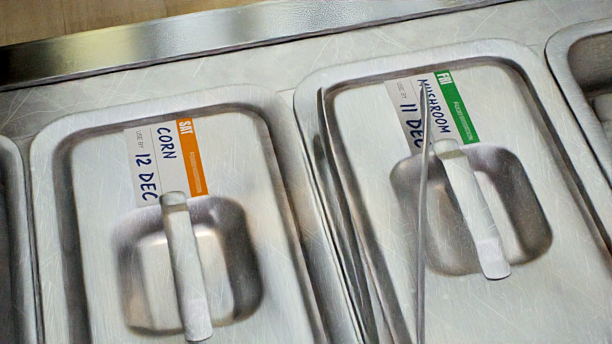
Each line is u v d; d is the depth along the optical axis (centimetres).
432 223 67.7
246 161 69.2
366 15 77.2
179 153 69.8
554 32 76.0
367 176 68.1
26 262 65.1
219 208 67.7
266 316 62.0
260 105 72.2
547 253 64.0
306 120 71.2
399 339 61.2
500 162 69.3
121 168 69.3
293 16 77.5
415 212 68.0
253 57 75.6
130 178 68.7
